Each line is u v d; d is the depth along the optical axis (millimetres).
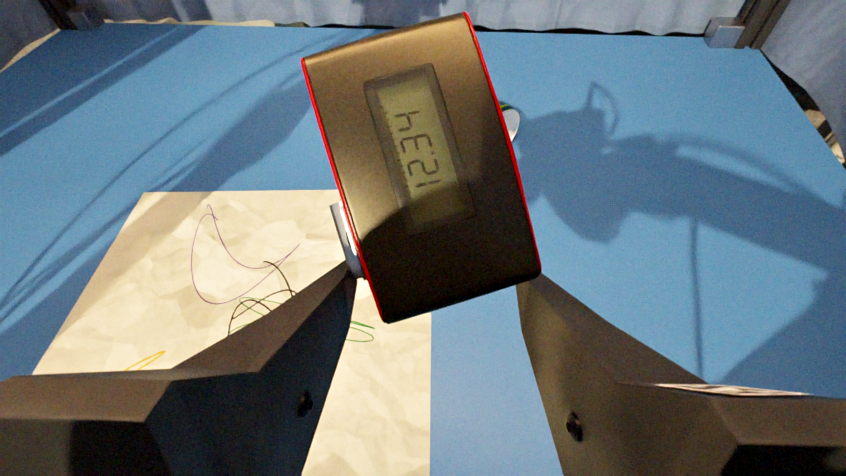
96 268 452
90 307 421
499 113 92
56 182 543
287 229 475
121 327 405
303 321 88
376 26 1420
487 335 384
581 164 522
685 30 715
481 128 91
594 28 736
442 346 379
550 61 678
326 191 511
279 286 427
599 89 622
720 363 359
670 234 448
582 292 408
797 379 348
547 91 625
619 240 446
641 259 429
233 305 415
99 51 766
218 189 522
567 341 88
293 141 576
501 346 377
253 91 660
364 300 413
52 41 800
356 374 366
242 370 72
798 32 602
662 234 448
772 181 490
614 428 71
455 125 91
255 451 74
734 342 370
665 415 57
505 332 385
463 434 332
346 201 91
